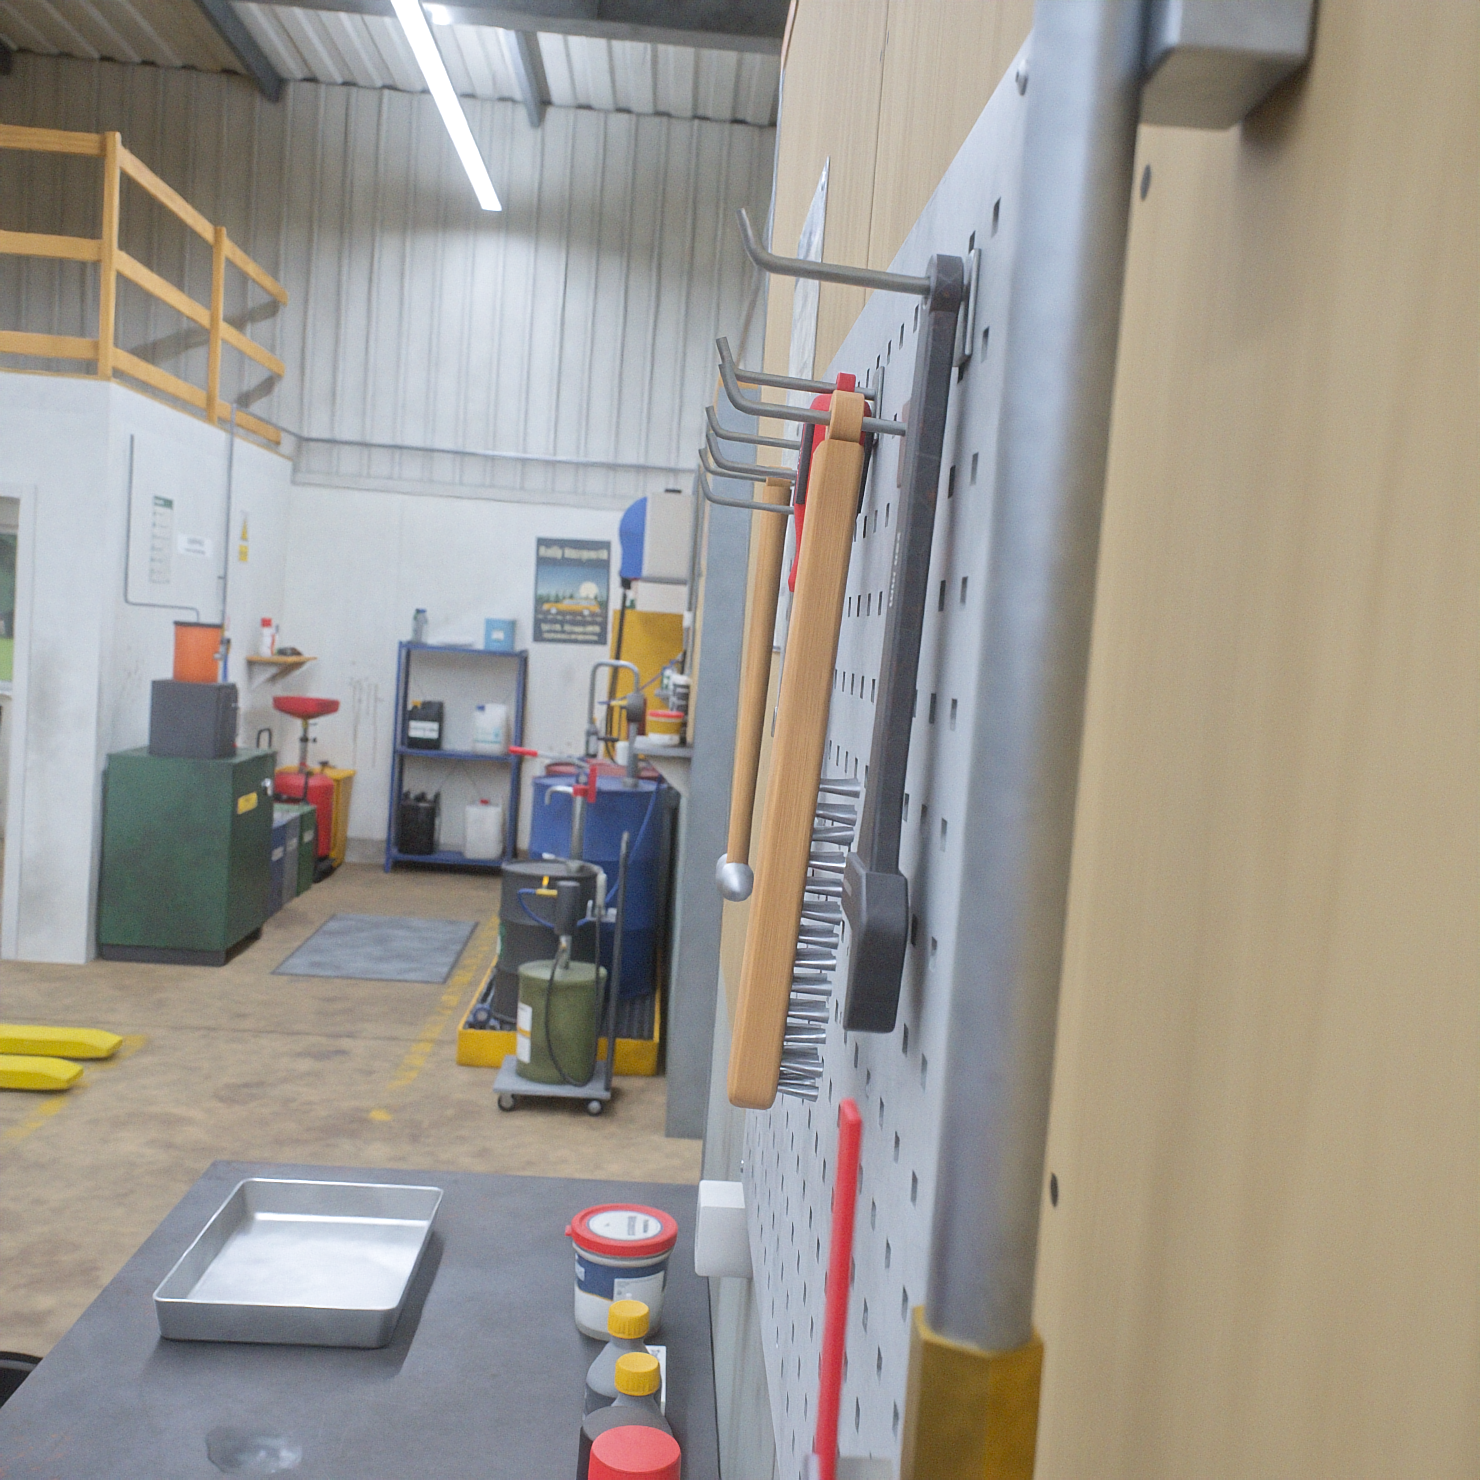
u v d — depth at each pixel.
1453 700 0.211
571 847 6.014
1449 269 0.221
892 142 0.881
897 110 0.868
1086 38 0.282
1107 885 0.363
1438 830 0.213
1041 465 0.288
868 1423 0.549
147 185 7.285
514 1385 1.626
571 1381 1.643
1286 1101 0.256
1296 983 0.255
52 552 6.847
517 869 5.994
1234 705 0.291
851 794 0.612
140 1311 1.734
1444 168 0.225
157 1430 1.494
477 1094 5.493
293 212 9.950
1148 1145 0.322
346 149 9.938
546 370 10.097
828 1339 0.305
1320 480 0.260
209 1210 2.028
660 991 7.244
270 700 9.907
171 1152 4.720
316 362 10.024
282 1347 1.673
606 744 8.387
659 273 10.087
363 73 9.655
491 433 10.092
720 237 10.072
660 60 9.111
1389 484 0.235
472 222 9.990
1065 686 0.291
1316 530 0.260
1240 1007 0.278
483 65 9.347
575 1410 1.584
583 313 10.082
